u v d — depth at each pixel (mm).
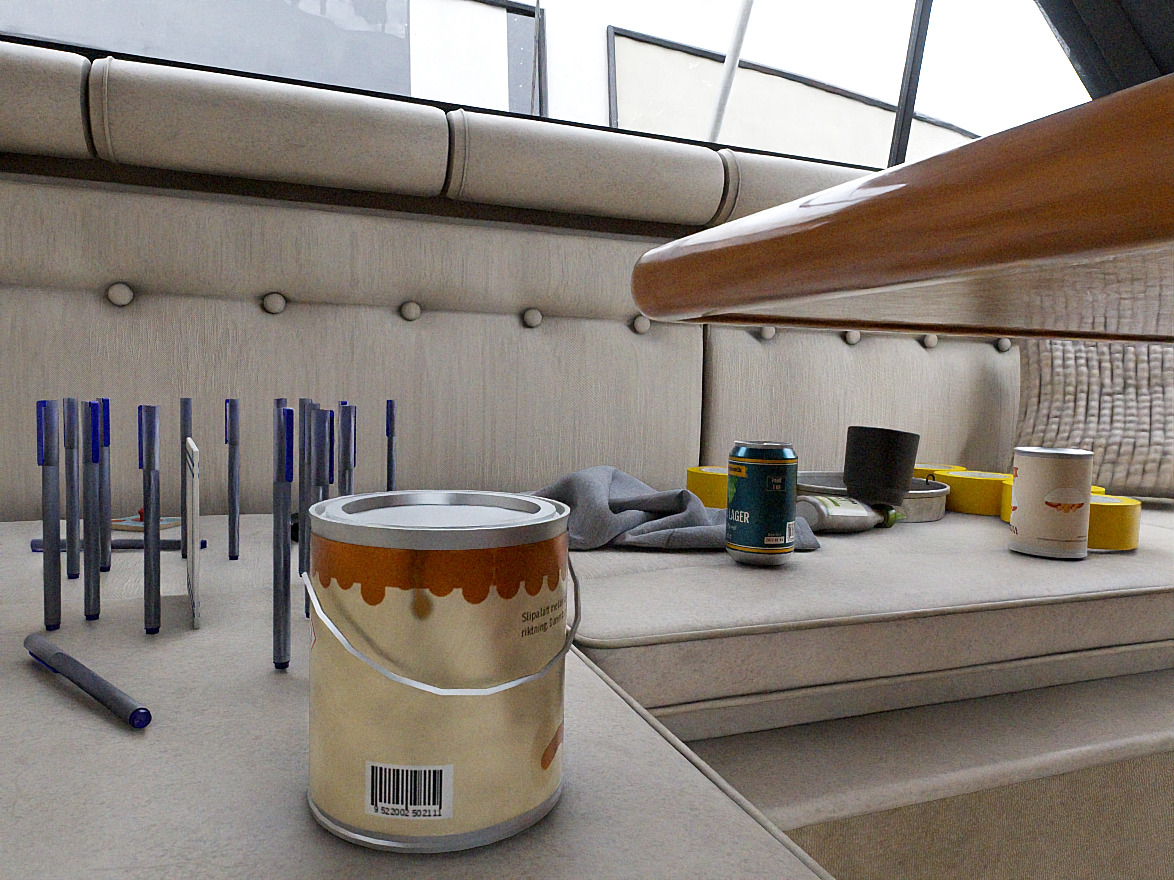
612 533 831
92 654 480
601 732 399
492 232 1143
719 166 1231
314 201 1139
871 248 341
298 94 1019
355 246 1062
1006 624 703
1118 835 705
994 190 280
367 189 1101
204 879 269
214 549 781
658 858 289
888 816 609
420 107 1085
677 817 321
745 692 615
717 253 455
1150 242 247
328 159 1038
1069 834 683
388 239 1078
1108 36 1558
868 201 341
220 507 1029
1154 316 501
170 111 959
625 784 346
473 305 1132
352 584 283
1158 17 1505
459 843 284
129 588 647
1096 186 246
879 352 1394
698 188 1219
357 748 285
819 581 718
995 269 305
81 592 630
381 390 1084
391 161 1062
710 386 1285
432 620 277
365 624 281
